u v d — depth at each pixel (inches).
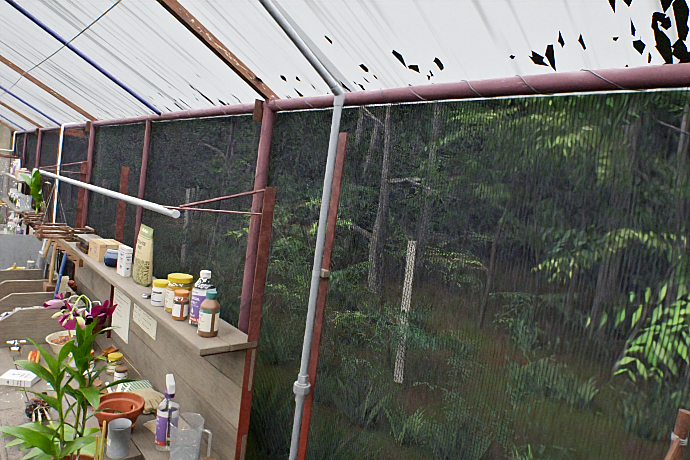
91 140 129.02
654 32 27.64
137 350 83.13
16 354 79.06
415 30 38.76
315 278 48.53
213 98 75.08
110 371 77.92
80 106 126.76
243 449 56.08
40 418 59.06
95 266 81.73
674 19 27.00
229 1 47.20
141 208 96.79
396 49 42.38
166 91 81.98
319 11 42.13
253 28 50.07
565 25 31.33
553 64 34.18
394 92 44.87
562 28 31.69
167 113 87.10
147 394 71.13
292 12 44.13
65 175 159.53
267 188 53.16
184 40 60.13
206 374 63.02
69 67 94.94
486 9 33.20
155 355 76.71
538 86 34.34
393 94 44.99
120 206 93.13
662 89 29.76
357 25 41.58
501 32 34.66
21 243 138.83
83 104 122.60
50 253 145.12
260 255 53.83
